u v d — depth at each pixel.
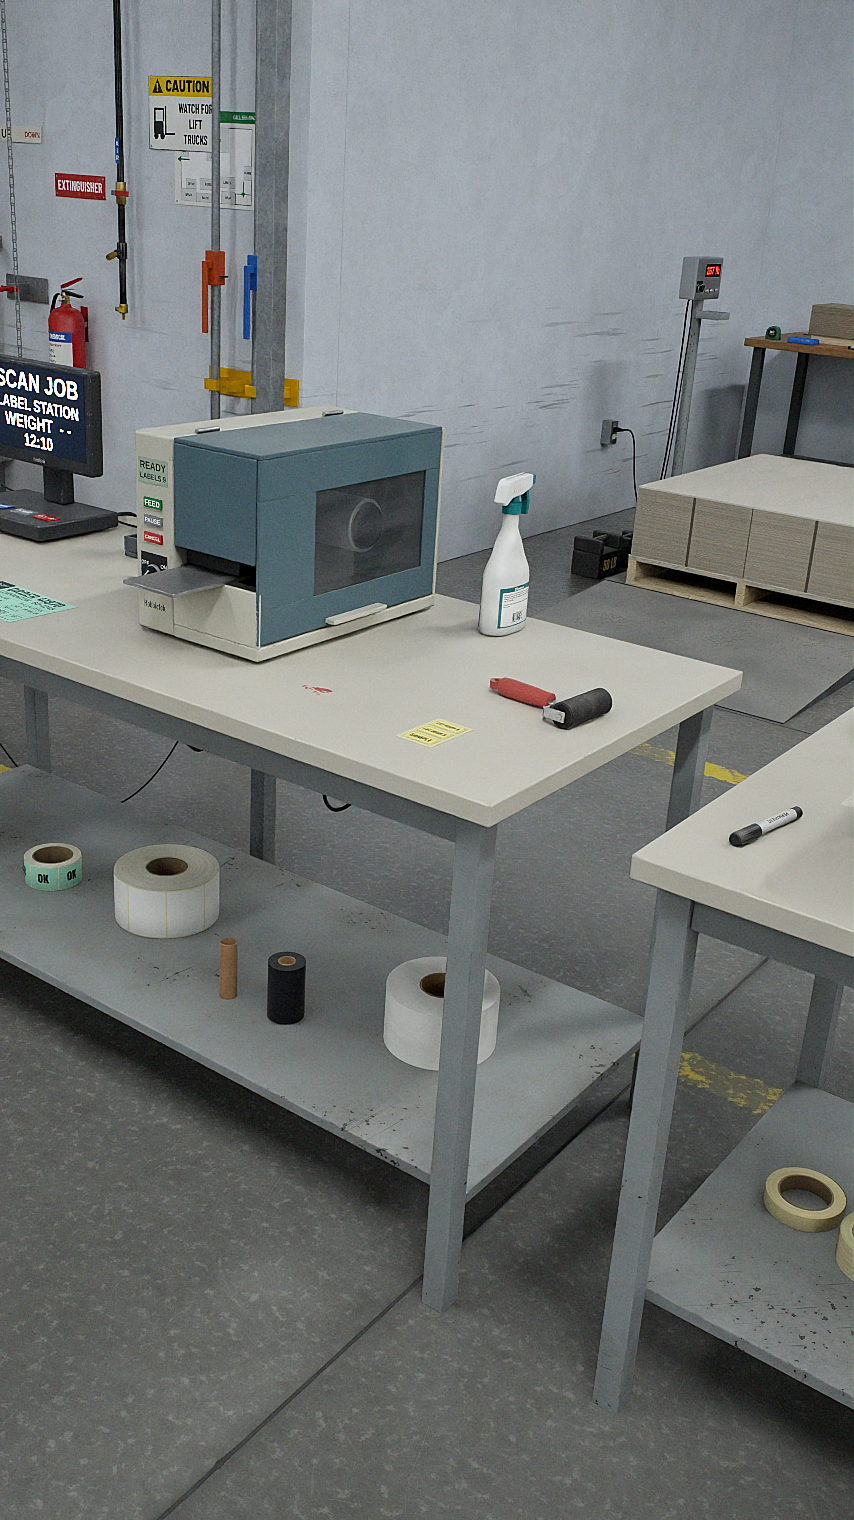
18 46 5.700
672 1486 1.885
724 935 1.675
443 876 3.495
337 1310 2.140
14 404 2.956
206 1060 2.385
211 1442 1.906
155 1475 1.853
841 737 2.087
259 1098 2.616
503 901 3.392
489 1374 2.043
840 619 5.545
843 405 8.141
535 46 5.904
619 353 7.152
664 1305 1.931
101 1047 2.737
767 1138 2.268
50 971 2.603
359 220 5.316
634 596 5.776
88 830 3.158
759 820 1.790
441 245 5.755
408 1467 1.888
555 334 6.624
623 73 6.494
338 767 1.920
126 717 2.214
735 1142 2.579
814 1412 2.015
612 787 4.081
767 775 1.932
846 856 1.706
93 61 5.487
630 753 4.337
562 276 6.539
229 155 5.217
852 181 7.779
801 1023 2.967
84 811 3.249
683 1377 2.060
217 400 5.443
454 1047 1.977
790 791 1.884
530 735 2.019
